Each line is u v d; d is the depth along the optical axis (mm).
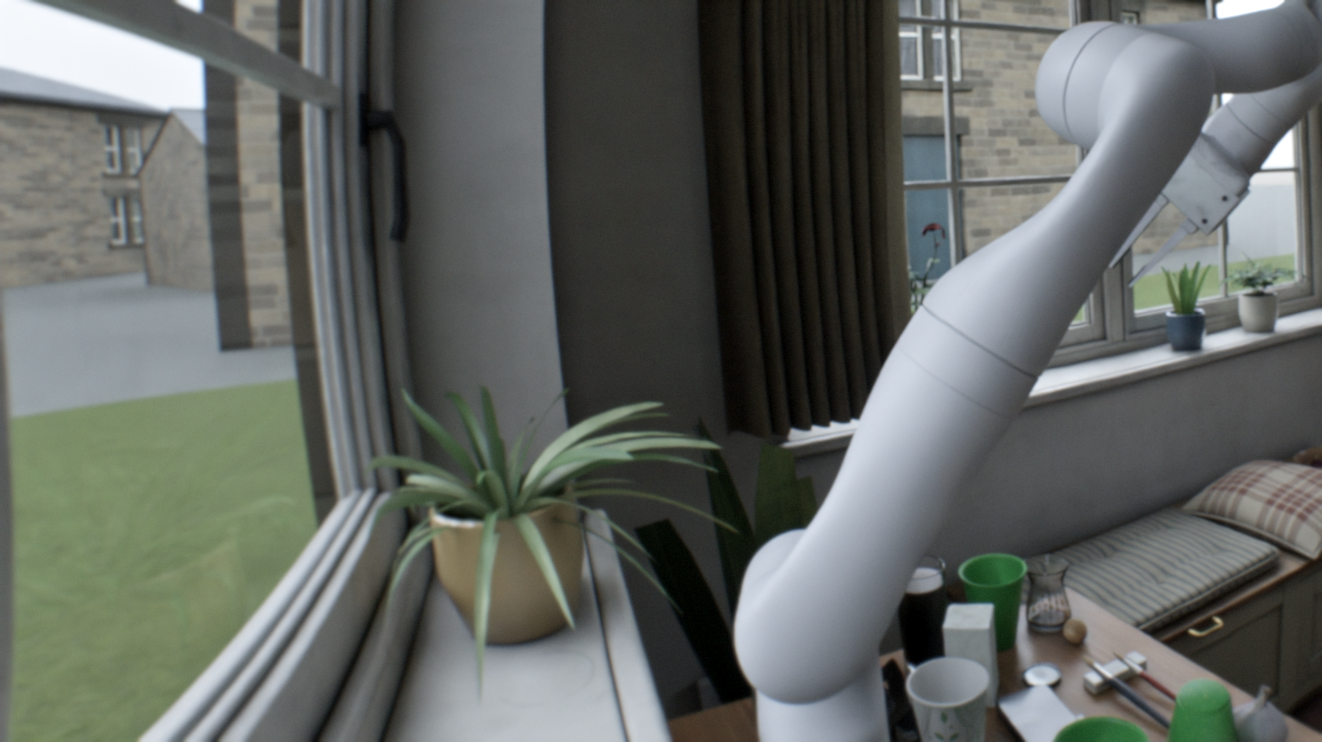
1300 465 2018
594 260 1260
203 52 311
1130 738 617
